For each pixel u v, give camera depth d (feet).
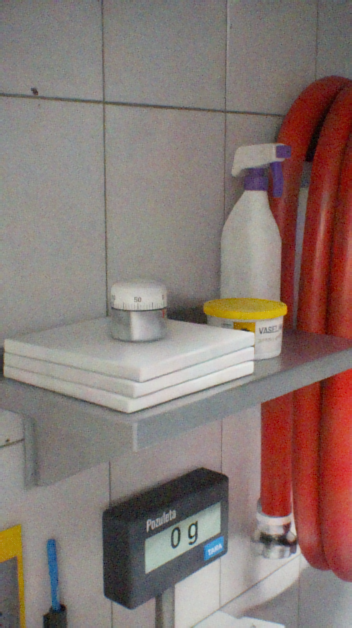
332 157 3.787
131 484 3.697
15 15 2.897
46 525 3.324
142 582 3.292
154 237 3.608
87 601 3.570
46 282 3.163
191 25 3.620
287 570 4.893
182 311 3.759
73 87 3.143
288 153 3.445
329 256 3.804
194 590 4.178
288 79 4.252
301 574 5.030
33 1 2.949
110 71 3.282
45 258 3.144
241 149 3.598
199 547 3.565
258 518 4.343
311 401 3.900
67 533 3.423
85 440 2.993
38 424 3.165
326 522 3.990
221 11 3.767
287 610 4.953
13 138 2.957
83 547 3.508
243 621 4.176
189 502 3.468
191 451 4.011
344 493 3.900
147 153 3.506
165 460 3.864
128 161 3.423
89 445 2.983
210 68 3.758
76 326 3.108
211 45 3.743
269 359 3.224
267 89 4.119
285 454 4.217
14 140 2.962
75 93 3.154
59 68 3.079
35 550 3.295
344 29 4.616
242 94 3.965
